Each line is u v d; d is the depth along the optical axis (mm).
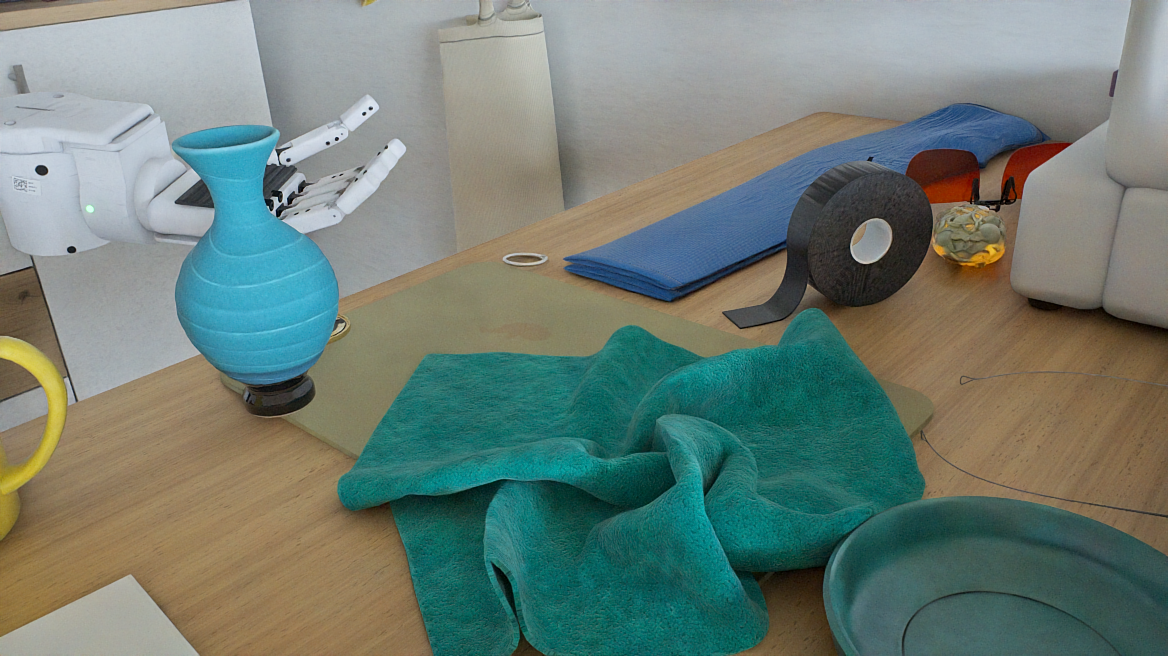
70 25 1440
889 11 962
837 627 294
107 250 1566
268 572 377
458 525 390
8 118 637
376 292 633
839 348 456
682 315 577
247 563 382
